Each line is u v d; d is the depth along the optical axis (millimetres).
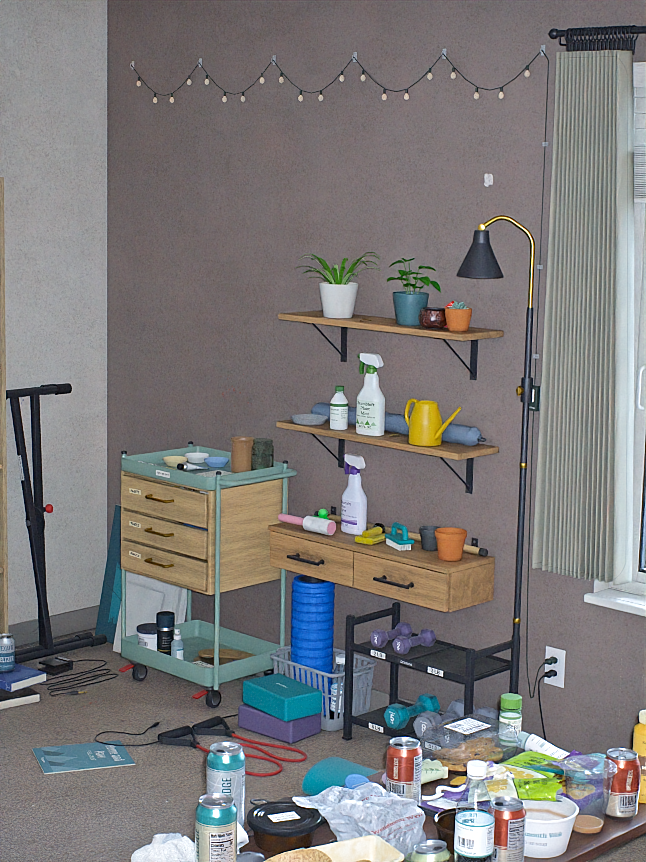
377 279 5189
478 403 4954
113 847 4308
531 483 4845
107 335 6174
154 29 5809
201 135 5694
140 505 5477
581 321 4579
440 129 4948
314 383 5433
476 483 4992
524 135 4732
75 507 6174
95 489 6232
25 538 6024
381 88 5095
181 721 5281
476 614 5046
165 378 5964
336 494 5415
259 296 5574
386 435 5069
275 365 5554
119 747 5024
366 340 5249
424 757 3284
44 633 5877
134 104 5927
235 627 5836
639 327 4636
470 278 4926
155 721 5276
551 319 4656
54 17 5817
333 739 5148
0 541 5583
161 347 5961
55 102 5868
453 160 4925
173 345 5913
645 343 4627
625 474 4580
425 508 5147
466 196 4904
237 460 5507
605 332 4522
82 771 4834
